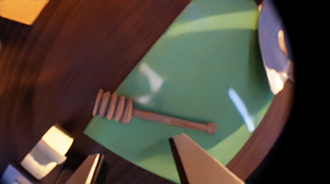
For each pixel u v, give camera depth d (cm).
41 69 11.9
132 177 14.2
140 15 11.6
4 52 11.4
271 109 14.0
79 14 11.3
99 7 11.3
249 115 12.7
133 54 12.1
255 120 12.9
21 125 12.7
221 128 12.7
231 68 11.7
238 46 11.4
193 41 11.2
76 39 11.7
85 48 11.8
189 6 10.7
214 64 11.6
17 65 11.7
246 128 13.0
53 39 11.6
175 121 11.0
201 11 10.8
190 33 11.1
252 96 12.3
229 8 10.8
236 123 12.7
